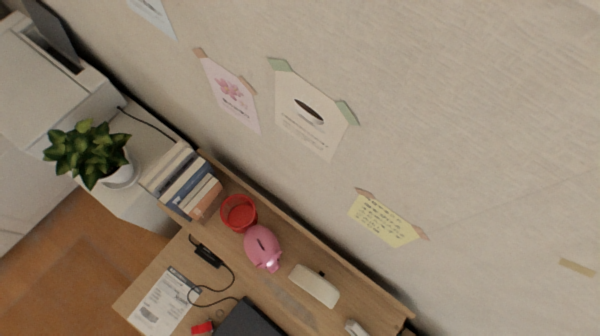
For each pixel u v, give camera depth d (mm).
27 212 1696
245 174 950
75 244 1832
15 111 884
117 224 1879
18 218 1675
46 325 1692
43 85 914
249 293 1114
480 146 247
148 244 1849
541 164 223
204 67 484
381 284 936
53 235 1843
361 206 521
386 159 354
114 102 1006
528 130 208
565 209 242
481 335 673
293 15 267
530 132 209
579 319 358
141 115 1056
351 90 296
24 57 941
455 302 608
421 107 255
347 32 243
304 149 488
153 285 1110
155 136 1033
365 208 516
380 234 572
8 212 1599
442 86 225
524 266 344
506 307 466
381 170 382
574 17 146
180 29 434
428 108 251
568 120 186
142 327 1065
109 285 1769
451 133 256
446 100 233
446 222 379
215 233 881
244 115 538
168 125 1158
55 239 1836
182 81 618
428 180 333
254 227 810
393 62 237
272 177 762
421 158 310
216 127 730
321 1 235
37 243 1825
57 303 1728
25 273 1771
